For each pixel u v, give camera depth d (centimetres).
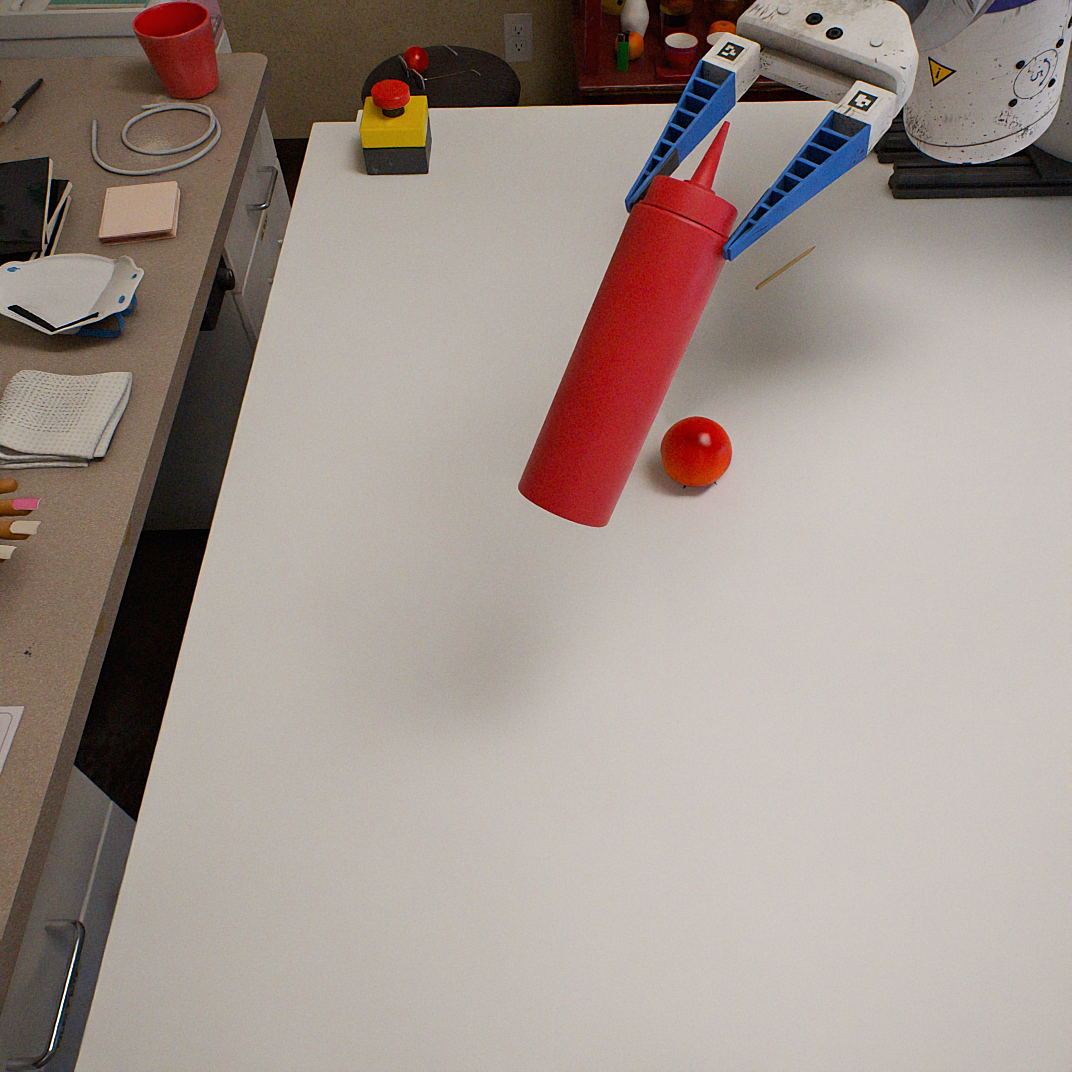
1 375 99.5
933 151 64.3
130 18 142.1
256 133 140.9
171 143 126.4
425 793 59.6
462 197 98.8
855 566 69.7
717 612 67.5
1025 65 57.0
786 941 54.0
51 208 111.6
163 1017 52.1
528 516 73.0
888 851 57.0
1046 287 88.6
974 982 52.5
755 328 85.7
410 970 53.3
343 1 219.9
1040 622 66.6
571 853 57.2
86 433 92.0
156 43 125.1
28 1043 72.4
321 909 55.4
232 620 67.6
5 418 91.4
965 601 67.7
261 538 72.1
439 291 89.6
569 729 62.1
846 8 46.1
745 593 68.4
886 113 44.5
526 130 106.5
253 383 82.4
